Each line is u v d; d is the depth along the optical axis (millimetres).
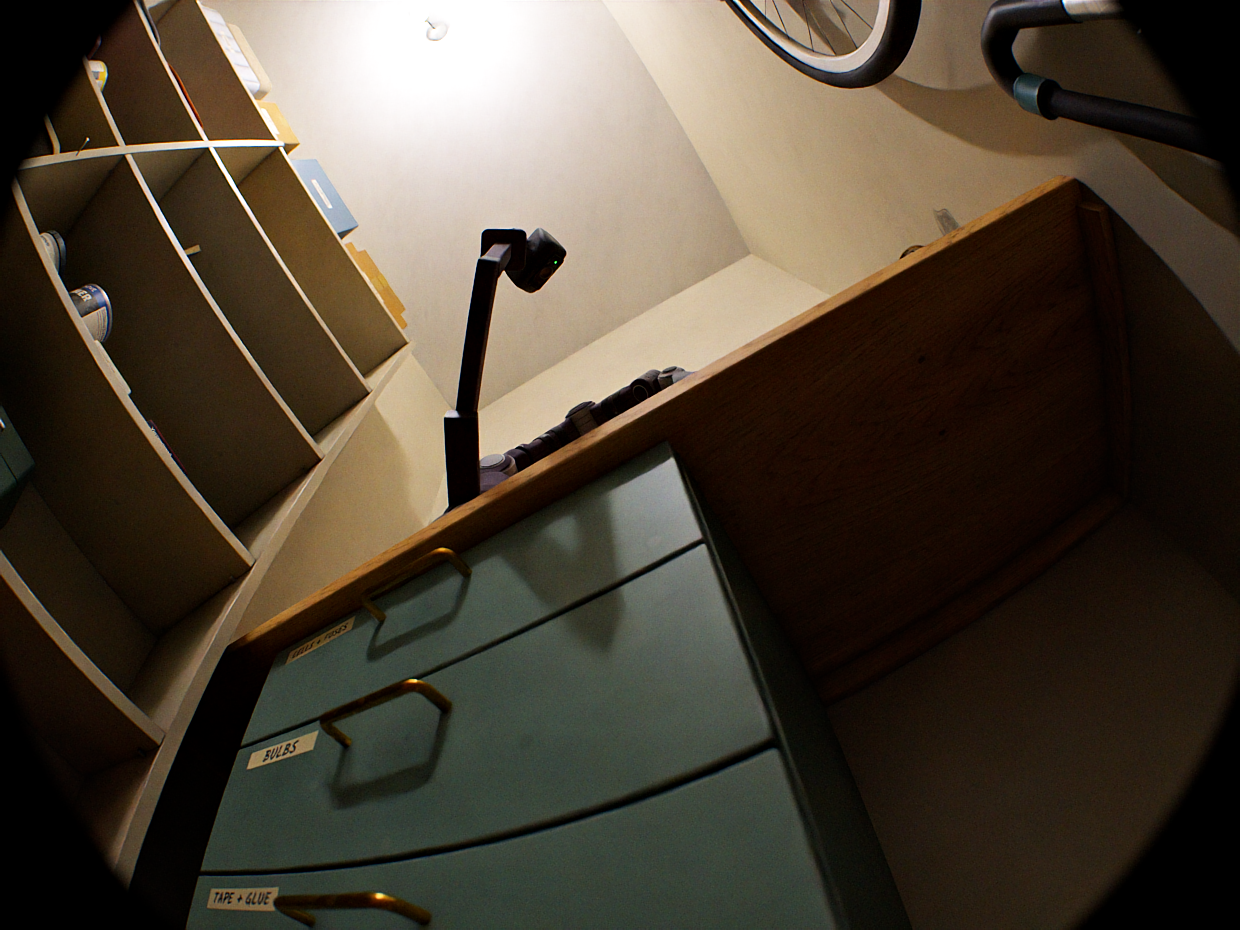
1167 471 539
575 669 383
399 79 2058
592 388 2216
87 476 636
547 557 515
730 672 317
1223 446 403
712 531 490
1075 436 639
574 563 486
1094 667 531
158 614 760
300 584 1264
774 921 184
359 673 515
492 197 2354
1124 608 555
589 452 579
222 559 722
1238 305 311
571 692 367
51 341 537
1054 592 654
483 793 325
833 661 758
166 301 855
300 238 1524
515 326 2620
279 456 1022
